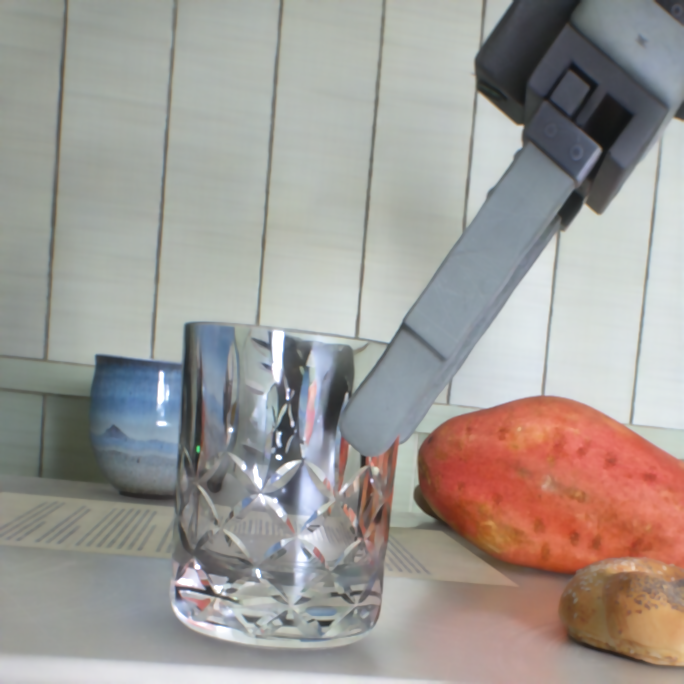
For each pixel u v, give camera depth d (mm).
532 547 564
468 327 309
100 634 335
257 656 329
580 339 956
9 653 303
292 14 887
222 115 887
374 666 332
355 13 896
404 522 758
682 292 967
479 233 306
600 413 573
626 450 556
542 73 304
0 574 414
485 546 578
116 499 708
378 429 317
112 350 892
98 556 479
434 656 355
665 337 968
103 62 868
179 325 898
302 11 889
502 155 928
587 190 363
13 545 482
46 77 862
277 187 900
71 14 860
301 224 906
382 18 907
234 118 888
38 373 873
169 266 892
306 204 905
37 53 859
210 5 876
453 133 919
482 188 928
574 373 958
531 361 950
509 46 327
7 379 870
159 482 717
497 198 304
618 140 304
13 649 307
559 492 551
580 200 377
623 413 969
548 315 949
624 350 963
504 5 915
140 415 698
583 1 302
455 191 924
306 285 912
